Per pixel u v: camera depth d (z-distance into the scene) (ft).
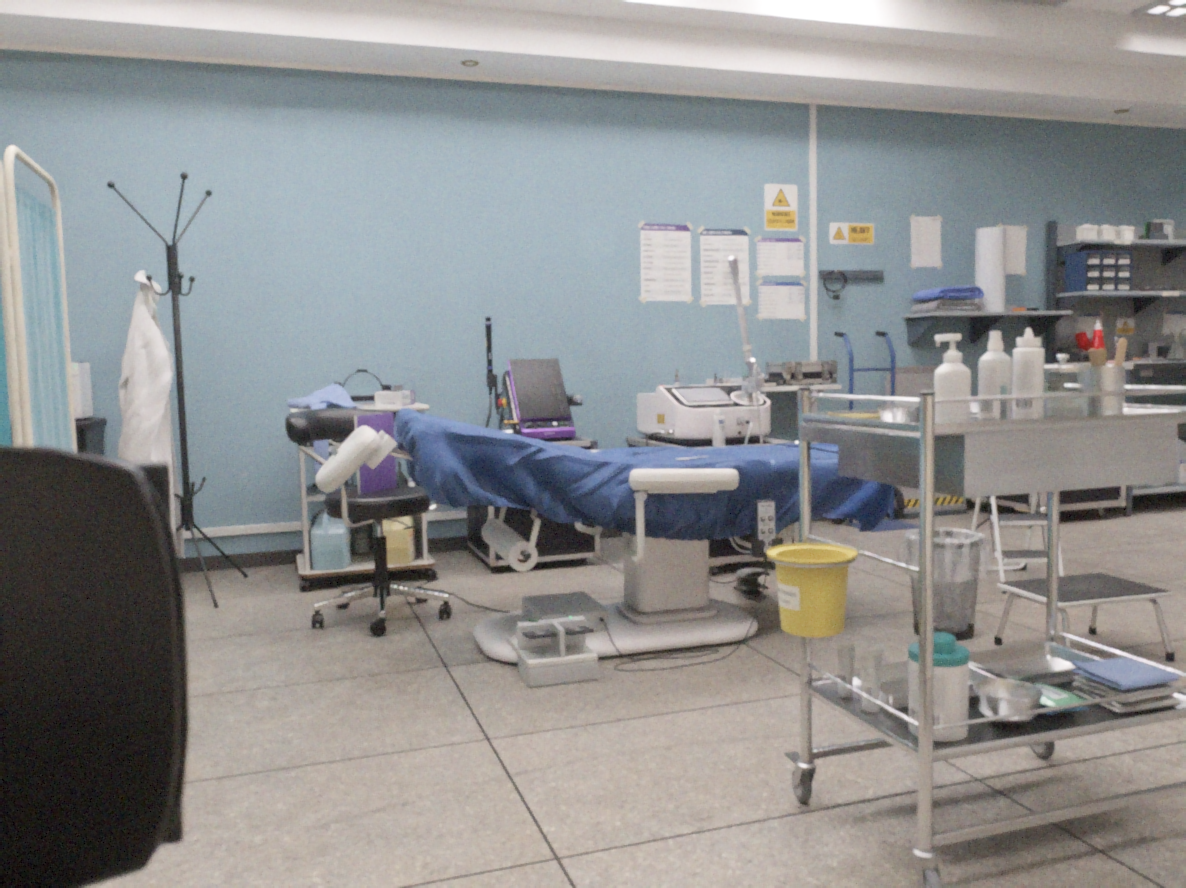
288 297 15.850
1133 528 17.598
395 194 16.260
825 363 17.807
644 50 15.993
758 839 6.556
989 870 6.096
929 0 16.693
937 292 18.621
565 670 9.791
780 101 18.329
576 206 17.244
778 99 18.292
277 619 12.599
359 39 14.596
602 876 6.131
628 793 7.298
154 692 2.185
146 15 13.687
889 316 19.406
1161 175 21.297
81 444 13.791
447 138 16.459
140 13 13.662
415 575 15.049
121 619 2.180
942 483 5.856
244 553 15.886
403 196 16.302
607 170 17.374
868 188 19.050
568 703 9.252
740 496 10.721
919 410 6.036
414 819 6.960
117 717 2.179
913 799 7.092
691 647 10.957
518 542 10.228
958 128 19.593
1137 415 5.949
